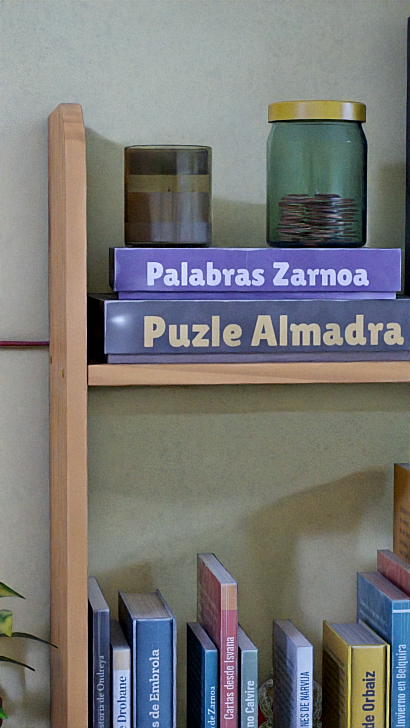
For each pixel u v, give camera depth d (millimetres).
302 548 1723
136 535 1695
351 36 1690
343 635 1565
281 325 1473
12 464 1671
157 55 1662
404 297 1532
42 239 1659
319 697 1666
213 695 1500
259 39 1677
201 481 1701
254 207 1689
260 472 1710
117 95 1659
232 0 1670
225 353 1469
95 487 1685
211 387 1696
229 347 1465
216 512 1706
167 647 1488
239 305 1464
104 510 1689
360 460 1725
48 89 1649
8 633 1466
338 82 1692
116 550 1693
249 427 1705
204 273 1467
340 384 1716
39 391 1670
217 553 1710
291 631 1569
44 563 1683
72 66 1651
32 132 1650
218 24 1669
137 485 1692
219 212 1684
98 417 1681
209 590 1556
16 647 1685
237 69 1675
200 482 1701
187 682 1604
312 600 1728
